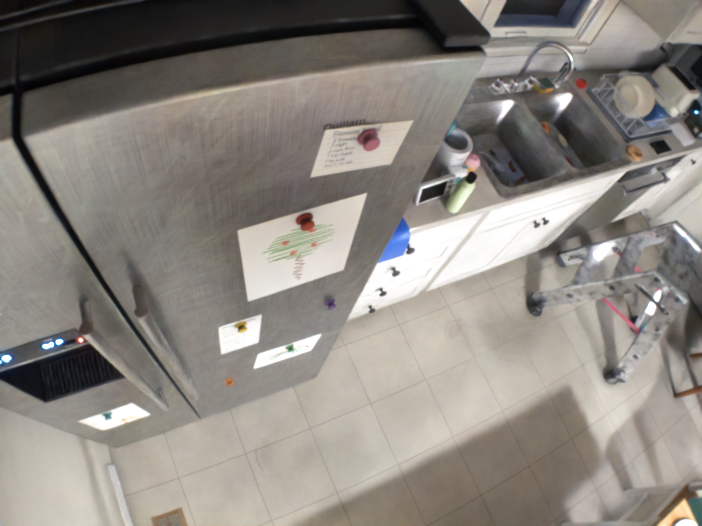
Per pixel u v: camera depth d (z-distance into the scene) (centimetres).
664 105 211.0
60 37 40.1
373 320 225.8
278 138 50.9
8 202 40.0
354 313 207.0
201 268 70.0
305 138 52.9
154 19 43.4
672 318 183.7
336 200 69.0
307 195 64.4
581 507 199.7
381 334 223.2
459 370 222.2
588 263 232.8
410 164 68.4
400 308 231.7
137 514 165.2
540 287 255.0
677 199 266.7
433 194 146.3
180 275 69.1
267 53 44.1
